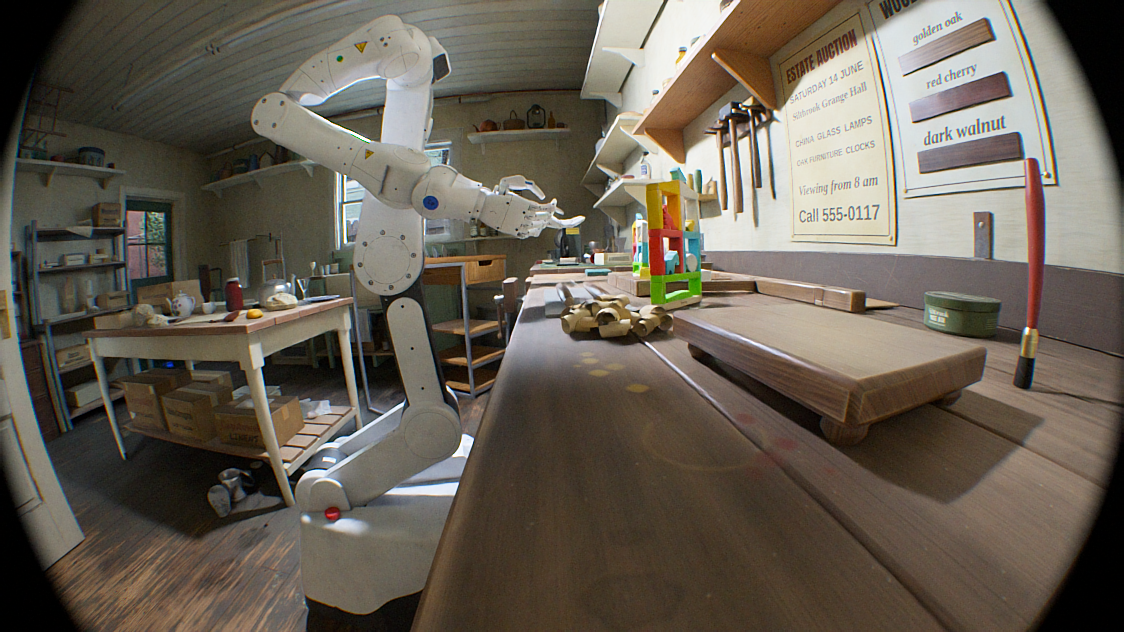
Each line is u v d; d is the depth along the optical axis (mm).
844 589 64
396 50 548
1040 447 74
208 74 1805
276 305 1438
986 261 300
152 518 864
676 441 163
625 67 2070
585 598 80
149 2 801
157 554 701
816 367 142
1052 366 138
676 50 1381
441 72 839
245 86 2213
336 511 738
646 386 235
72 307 1497
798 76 678
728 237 1181
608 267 1799
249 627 603
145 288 1456
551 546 101
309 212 3653
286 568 887
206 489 1189
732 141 979
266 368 3247
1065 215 165
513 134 3417
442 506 828
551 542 103
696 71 914
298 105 532
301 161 3292
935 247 409
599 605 77
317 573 697
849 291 447
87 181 1579
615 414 198
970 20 214
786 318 250
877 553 72
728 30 677
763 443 151
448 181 639
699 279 611
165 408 1269
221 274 3485
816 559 78
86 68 855
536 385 249
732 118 949
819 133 658
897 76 403
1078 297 151
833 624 55
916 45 337
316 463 827
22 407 389
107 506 780
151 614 456
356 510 777
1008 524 53
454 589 82
